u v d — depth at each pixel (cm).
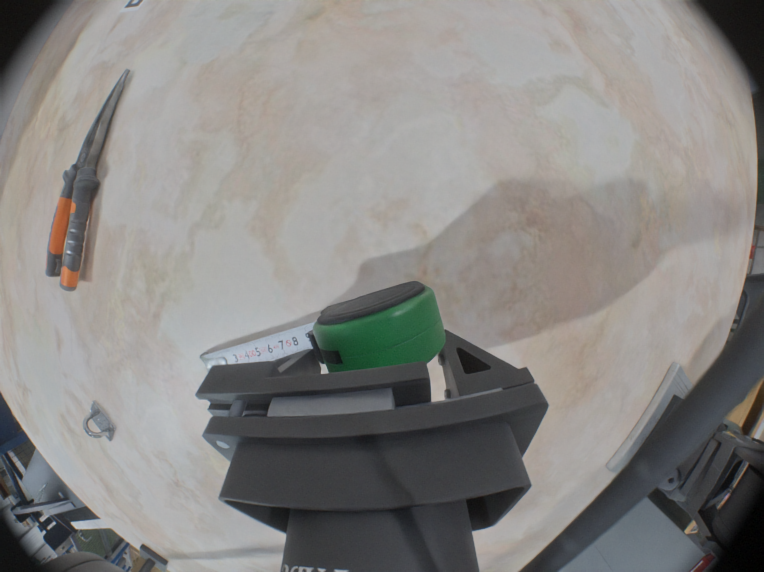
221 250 16.6
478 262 16.5
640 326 16.9
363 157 15.7
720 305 16.5
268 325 17.2
